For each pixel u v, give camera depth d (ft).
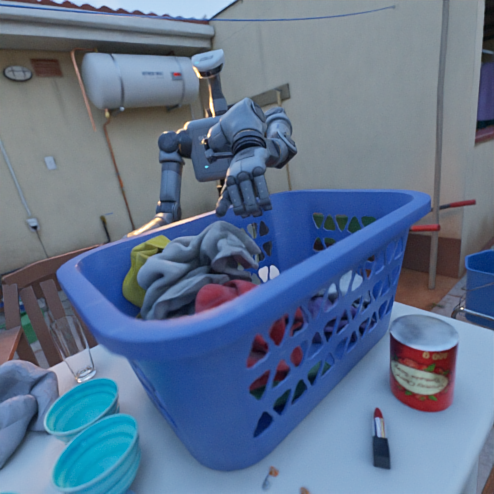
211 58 3.506
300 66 8.310
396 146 7.006
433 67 5.943
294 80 8.617
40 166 9.482
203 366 0.933
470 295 4.665
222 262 1.627
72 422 1.561
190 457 1.361
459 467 1.140
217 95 3.767
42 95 9.232
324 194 2.355
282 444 1.348
